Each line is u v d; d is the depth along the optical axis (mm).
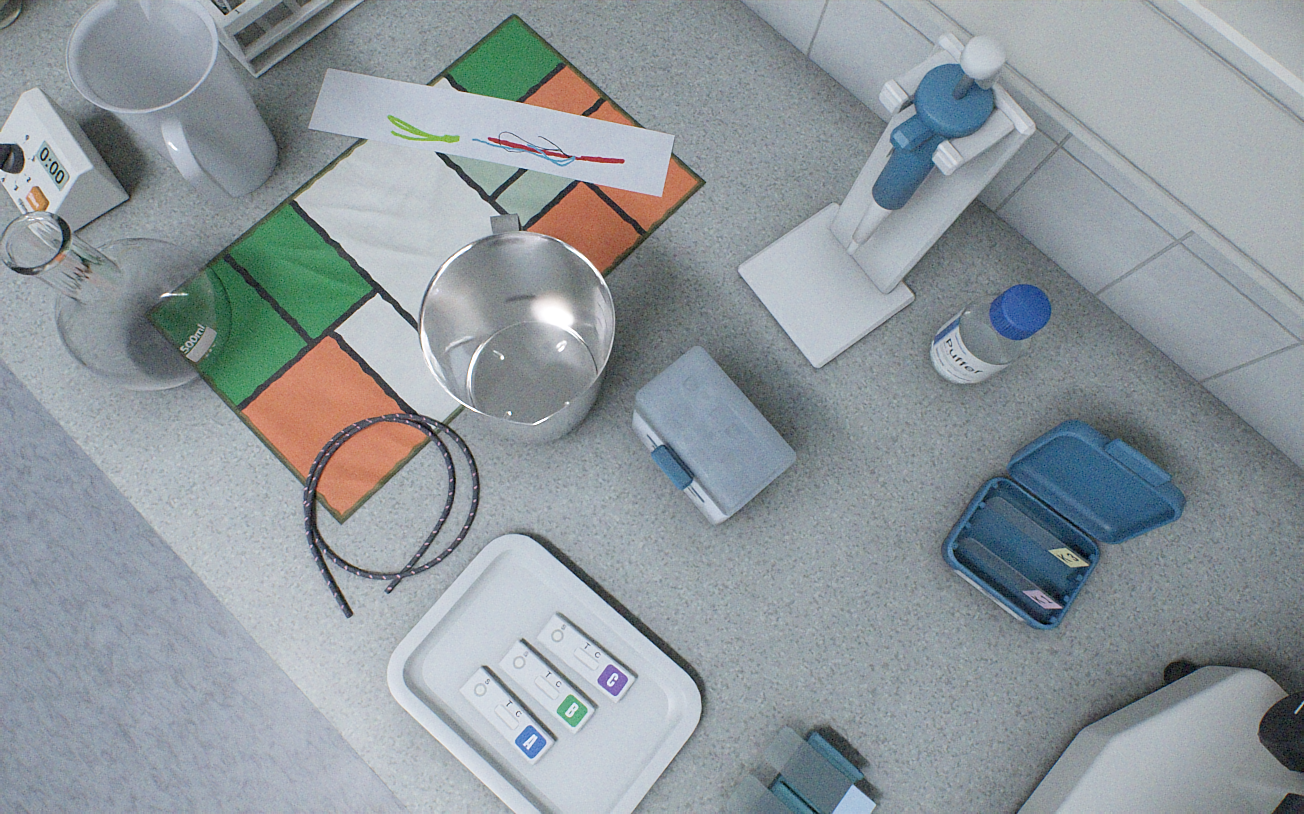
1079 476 577
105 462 598
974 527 608
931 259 662
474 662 572
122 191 637
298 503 596
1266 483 627
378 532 593
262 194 654
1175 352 639
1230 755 528
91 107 667
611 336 500
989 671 586
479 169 666
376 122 672
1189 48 404
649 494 607
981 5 473
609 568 593
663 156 674
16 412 1504
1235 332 583
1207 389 643
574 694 564
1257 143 413
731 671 579
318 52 687
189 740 1381
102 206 635
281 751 1382
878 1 603
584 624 581
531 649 576
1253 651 596
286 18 664
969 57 385
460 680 569
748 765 565
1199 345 616
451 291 527
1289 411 598
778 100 693
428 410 616
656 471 612
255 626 575
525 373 624
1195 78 413
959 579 601
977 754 572
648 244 656
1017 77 491
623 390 626
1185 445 632
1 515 1458
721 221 664
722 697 575
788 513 608
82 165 599
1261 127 406
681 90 692
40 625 1416
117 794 1357
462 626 578
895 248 590
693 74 696
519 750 554
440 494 602
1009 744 574
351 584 584
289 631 575
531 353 628
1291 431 611
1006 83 572
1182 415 638
